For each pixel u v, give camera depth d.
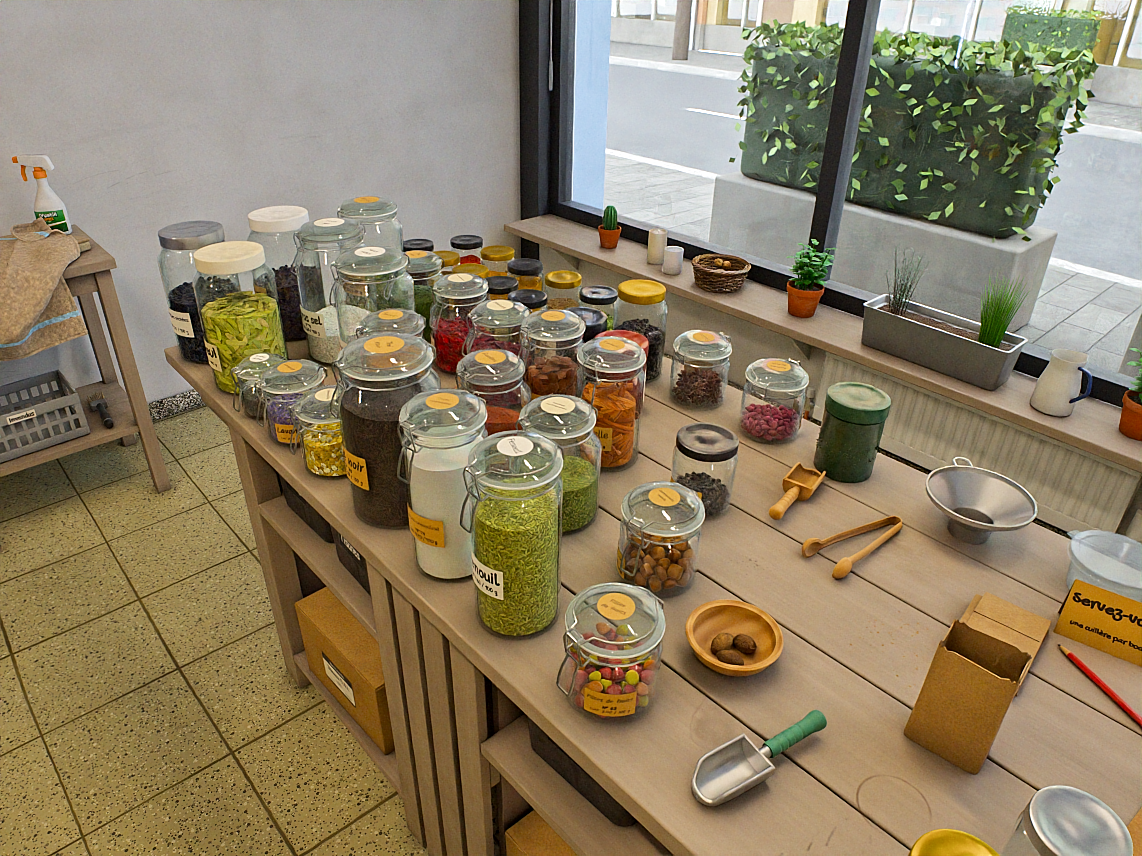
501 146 3.293
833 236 2.528
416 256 1.470
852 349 2.285
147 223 2.477
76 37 2.146
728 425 1.277
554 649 0.854
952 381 2.119
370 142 2.888
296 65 2.595
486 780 1.081
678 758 0.737
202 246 1.340
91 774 1.533
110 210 2.387
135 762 1.562
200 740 1.614
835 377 2.460
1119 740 0.753
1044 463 2.054
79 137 2.252
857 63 2.233
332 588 1.292
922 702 0.729
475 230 3.376
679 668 0.833
